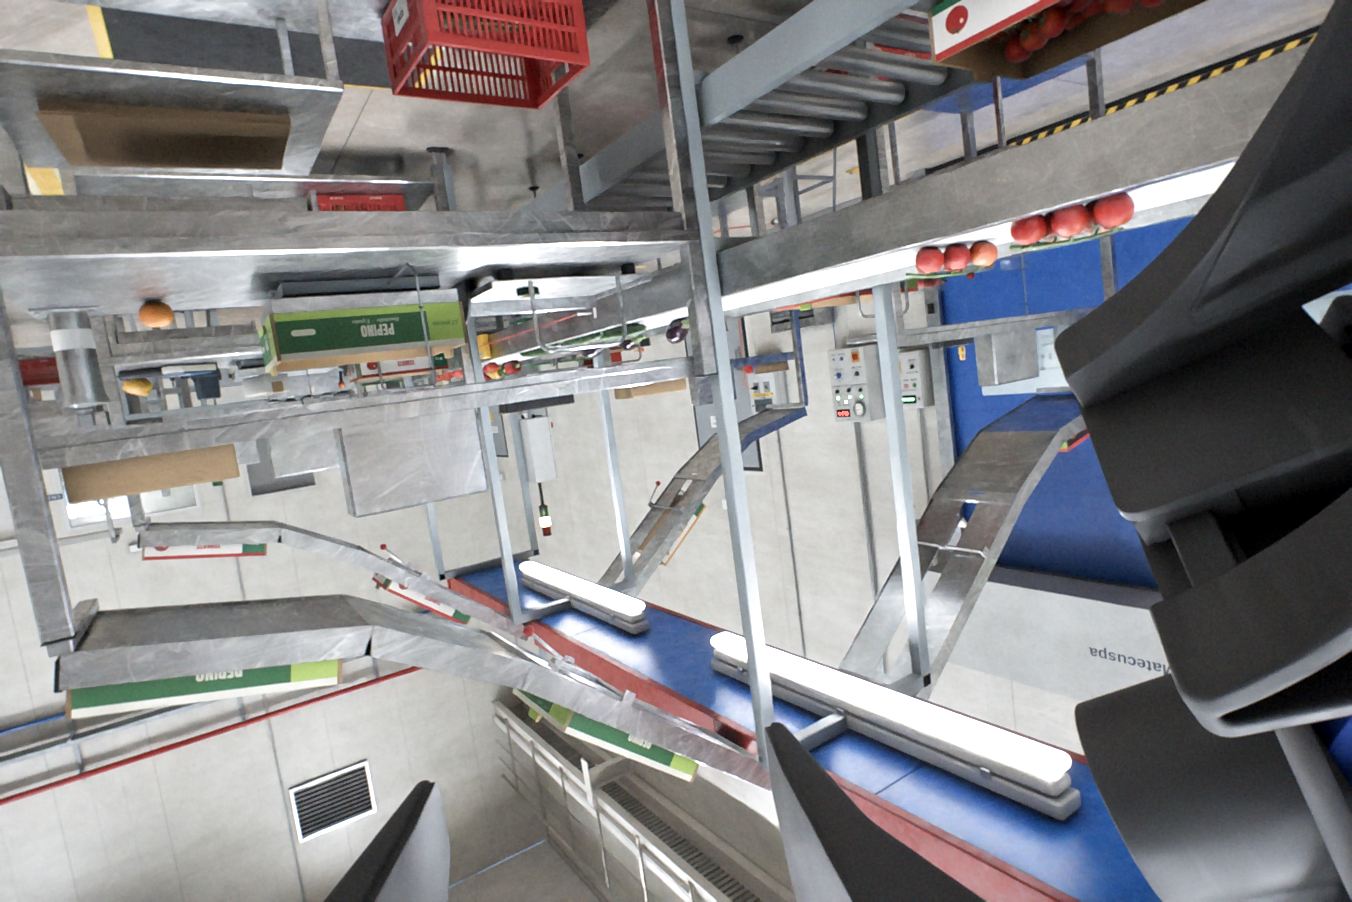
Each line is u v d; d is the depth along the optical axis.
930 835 1.569
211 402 11.087
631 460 8.977
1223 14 2.889
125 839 10.543
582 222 1.597
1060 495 4.486
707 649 2.797
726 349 1.796
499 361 4.055
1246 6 2.840
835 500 6.182
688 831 9.198
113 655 1.157
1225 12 2.872
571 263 1.797
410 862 0.094
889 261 1.788
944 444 5.031
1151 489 0.161
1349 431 0.140
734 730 2.142
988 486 2.642
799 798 0.092
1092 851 1.452
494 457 3.327
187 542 2.702
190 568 10.955
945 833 1.560
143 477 1.210
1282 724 0.113
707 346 1.765
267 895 11.545
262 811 11.499
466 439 1.520
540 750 11.830
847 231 1.433
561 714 1.638
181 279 1.361
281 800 11.645
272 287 1.562
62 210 1.114
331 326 1.542
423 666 1.424
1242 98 0.888
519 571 4.446
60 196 1.200
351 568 12.201
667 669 2.658
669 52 1.698
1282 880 0.182
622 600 3.131
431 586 3.196
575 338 2.717
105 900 10.420
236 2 1.637
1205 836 0.184
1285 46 3.233
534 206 2.623
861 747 1.955
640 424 8.654
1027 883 1.387
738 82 1.645
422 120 2.850
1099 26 1.393
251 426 1.277
